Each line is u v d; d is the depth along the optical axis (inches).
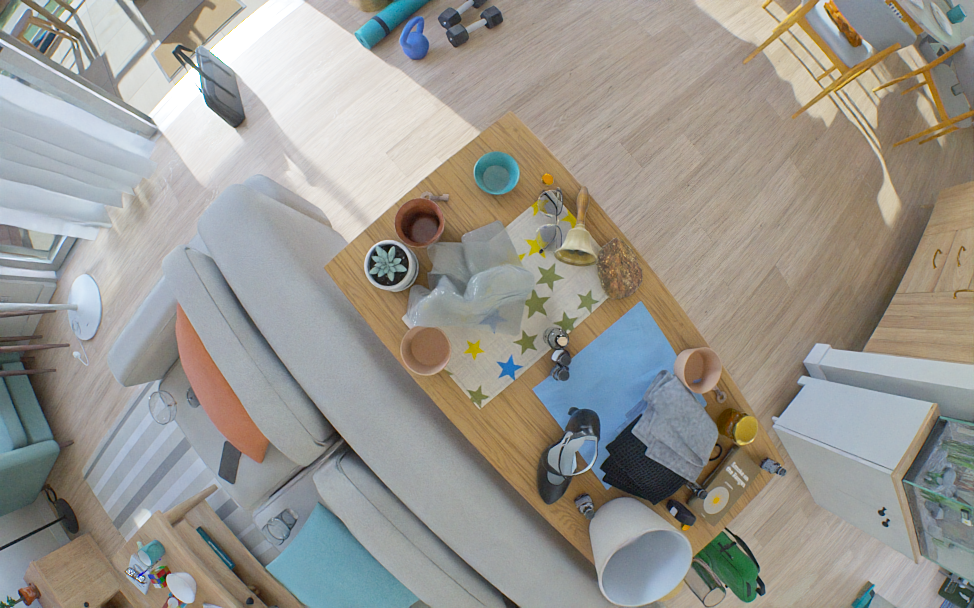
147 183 58.99
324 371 26.59
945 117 44.08
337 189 58.90
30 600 32.34
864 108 60.24
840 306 58.42
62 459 56.51
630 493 27.72
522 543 26.16
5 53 22.46
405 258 26.08
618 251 26.89
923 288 45.00
